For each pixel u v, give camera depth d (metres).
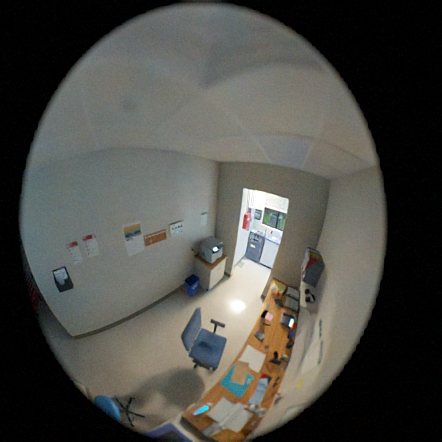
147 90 0.303
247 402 0.277
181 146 1.396
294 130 0.462
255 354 0.758
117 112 0.377
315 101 0.142
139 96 0.326
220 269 2.596
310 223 1.327
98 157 0.824
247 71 0.198
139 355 1.013
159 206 1.691
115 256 1.275
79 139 0.379
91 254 0.970
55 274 0.425
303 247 1.470
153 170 1.463
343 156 0.264
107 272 1.189
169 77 0.257
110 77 0.123
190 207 2.190
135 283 1.599
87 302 0.882
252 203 3.242
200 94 0.387
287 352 0.627
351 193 0.335
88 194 0.838
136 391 0.436
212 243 2.450
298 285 1.561
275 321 1.079
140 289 1.693
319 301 0.624
